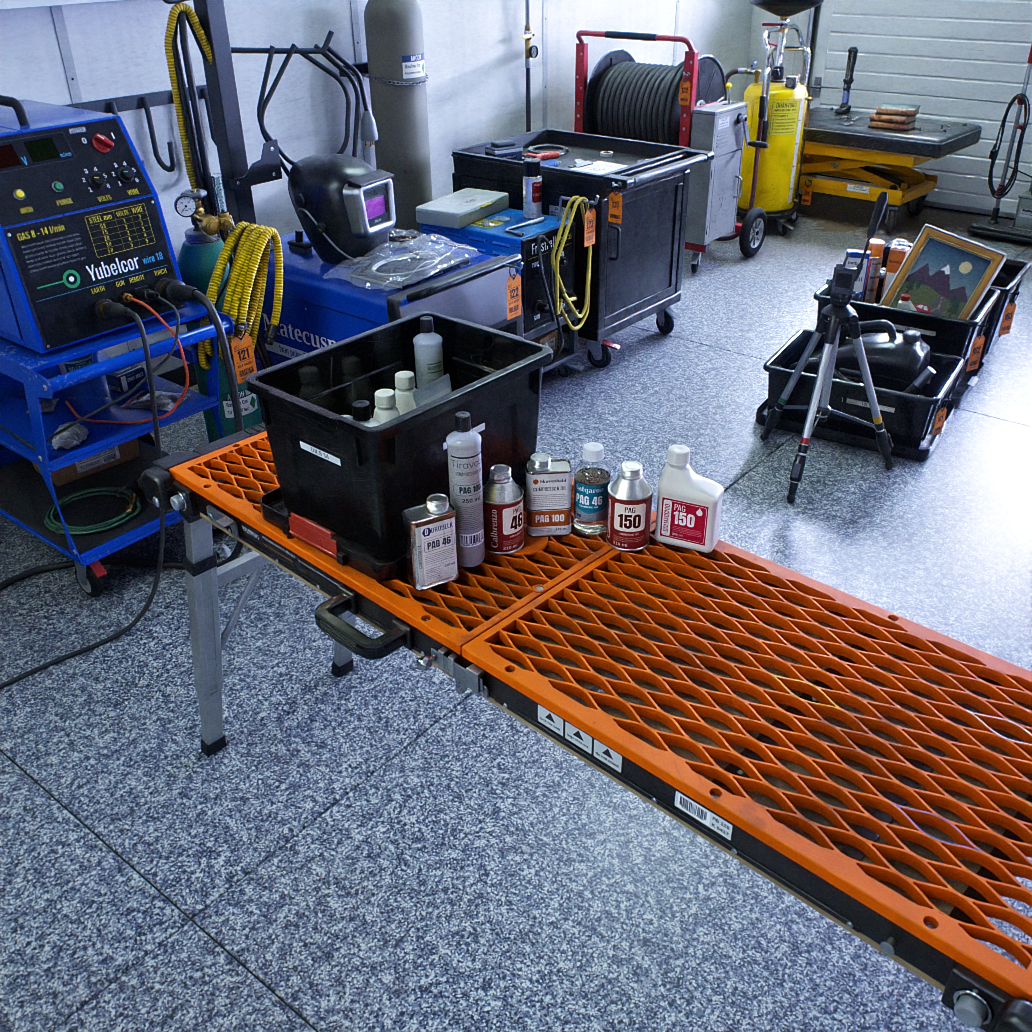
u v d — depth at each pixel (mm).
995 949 1714
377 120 3953
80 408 2659
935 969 895
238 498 1555
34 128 2222
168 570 2747
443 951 1724
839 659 1236
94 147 2302
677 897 1813
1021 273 3881
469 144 4611
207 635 1907
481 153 4002
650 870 1864
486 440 1452
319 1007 1638
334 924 1773
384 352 1567
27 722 2231
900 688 1159
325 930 1763
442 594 1327
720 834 1030
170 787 2059
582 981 1672
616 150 4080
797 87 5209
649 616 1293
